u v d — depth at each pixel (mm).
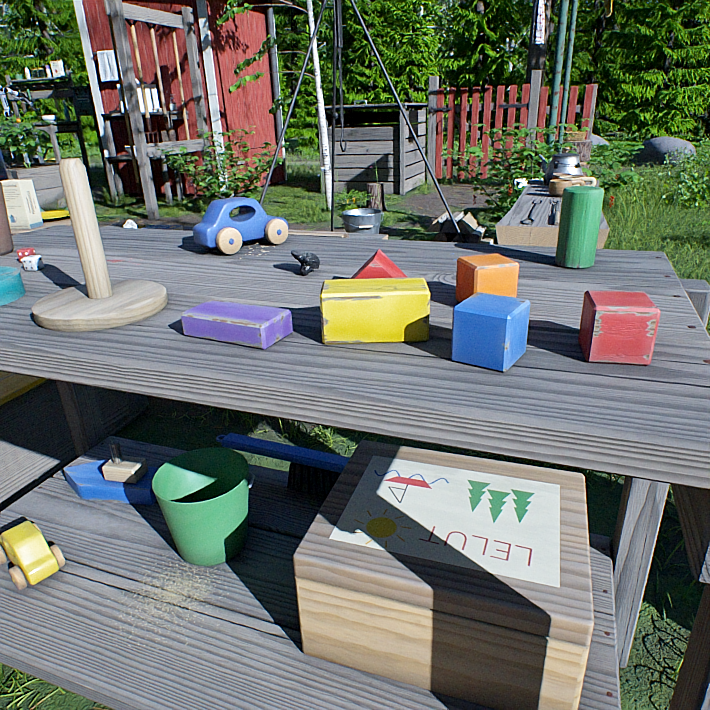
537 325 449
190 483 855
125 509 924
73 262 706
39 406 1302
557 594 543
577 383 353
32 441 1294
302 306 517
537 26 4315
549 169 2518
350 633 621
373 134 5615
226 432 1533
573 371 369
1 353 458
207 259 697
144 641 689
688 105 9294
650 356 369
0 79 16338
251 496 944
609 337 369
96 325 470
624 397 335
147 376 408
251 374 382
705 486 294
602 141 9259
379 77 15347
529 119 5783
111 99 5994
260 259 688
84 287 545
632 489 732
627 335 366
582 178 2279
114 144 6203
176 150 4984
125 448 1096
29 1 12557
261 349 422
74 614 730
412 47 10268
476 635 561
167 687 632
